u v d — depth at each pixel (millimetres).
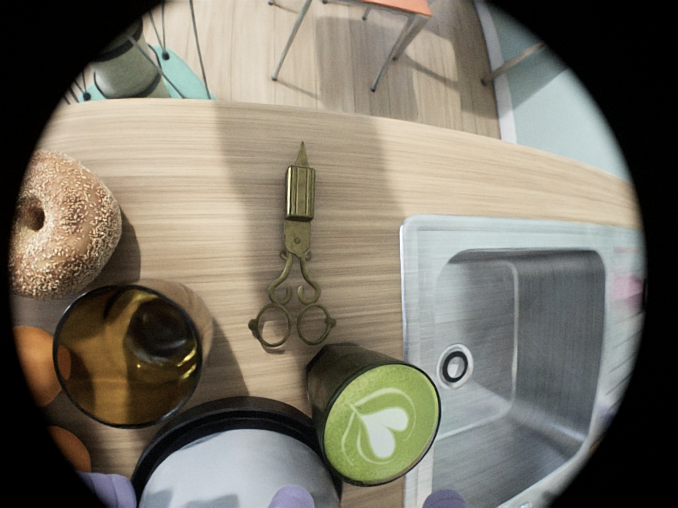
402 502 282
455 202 288
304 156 225
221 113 217
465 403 518
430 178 278
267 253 232
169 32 958
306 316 243
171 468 165
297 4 1111
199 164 214
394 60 1263
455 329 503
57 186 143
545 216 335
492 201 305
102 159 191
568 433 435
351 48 1195
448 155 285
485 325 526
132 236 201
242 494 140
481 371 527
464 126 1396
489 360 533
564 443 428
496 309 534
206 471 155
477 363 523
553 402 476
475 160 296
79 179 153
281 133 232
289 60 1112
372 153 258
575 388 437
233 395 226
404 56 1280
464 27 1402
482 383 530
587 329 421
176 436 197
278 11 1087
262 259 231
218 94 1034
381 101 1246
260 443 185
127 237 199
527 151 324
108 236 169
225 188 220
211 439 185
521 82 1306
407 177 270
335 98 1179
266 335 233
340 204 250
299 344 242
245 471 157
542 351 501
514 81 1346
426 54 1319
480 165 298
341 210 250
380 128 260
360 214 256
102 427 195
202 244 216
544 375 496
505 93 1405
